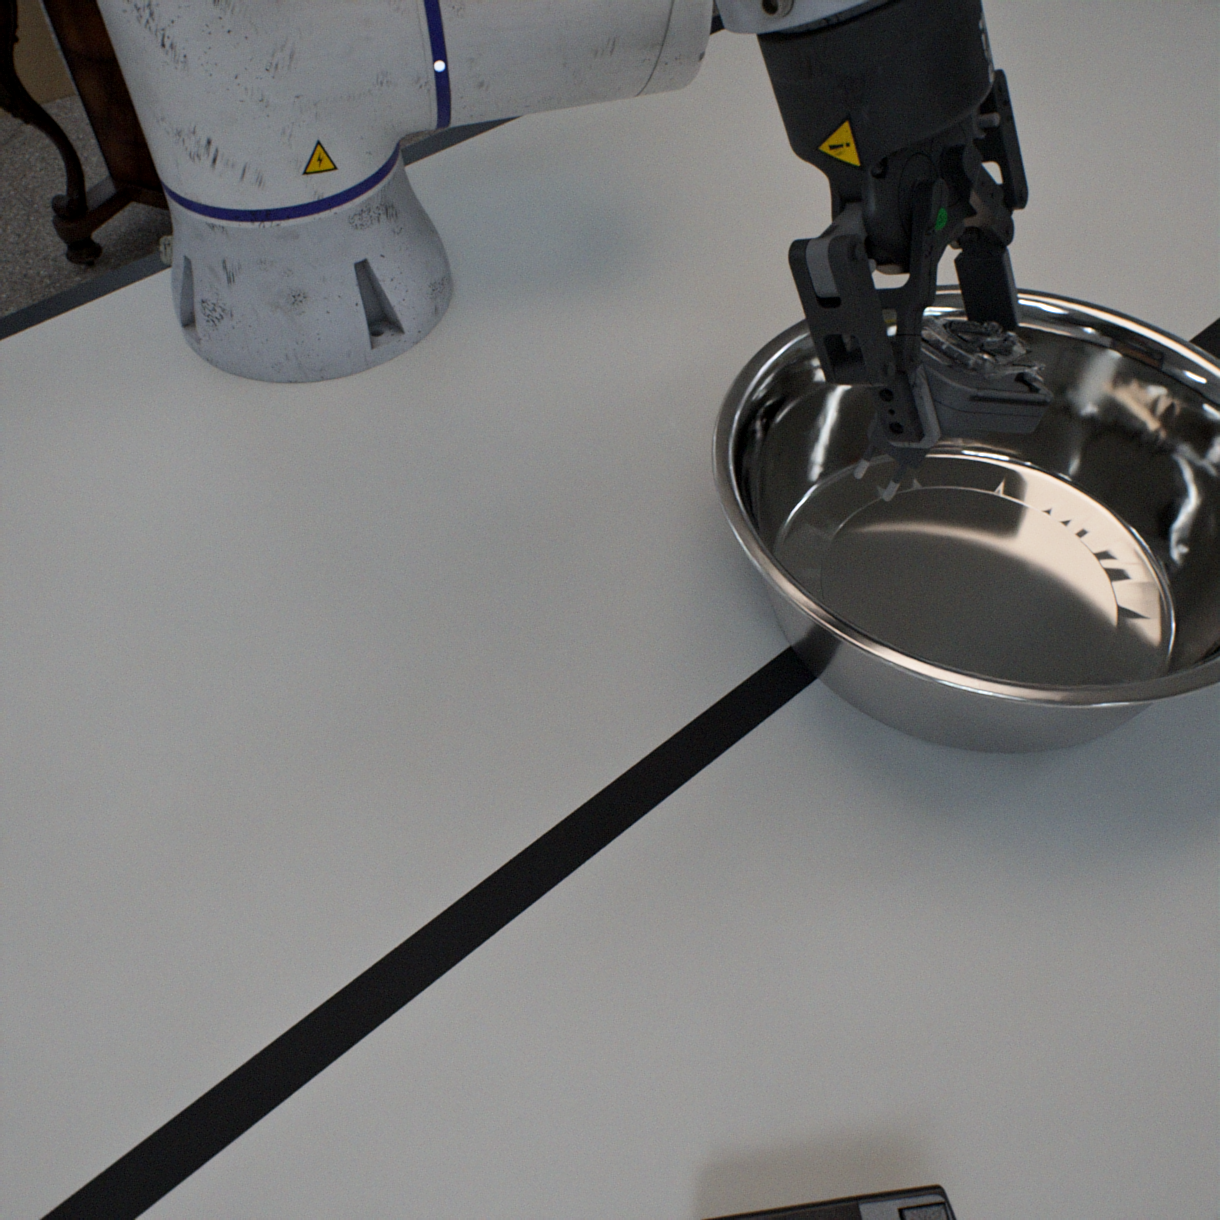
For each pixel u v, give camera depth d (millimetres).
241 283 735
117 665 623
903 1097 469
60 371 789
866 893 527
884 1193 409
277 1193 451
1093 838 543
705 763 574
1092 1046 481
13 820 562
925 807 555
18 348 806
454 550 672
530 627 633
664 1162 456
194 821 560
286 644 629
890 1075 475
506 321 814
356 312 754
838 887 530
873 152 390
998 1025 487
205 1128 468
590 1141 461
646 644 624
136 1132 467
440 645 627
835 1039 485
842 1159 455
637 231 884
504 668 615
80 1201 451
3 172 2654
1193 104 991
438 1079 478
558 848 545
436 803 563
